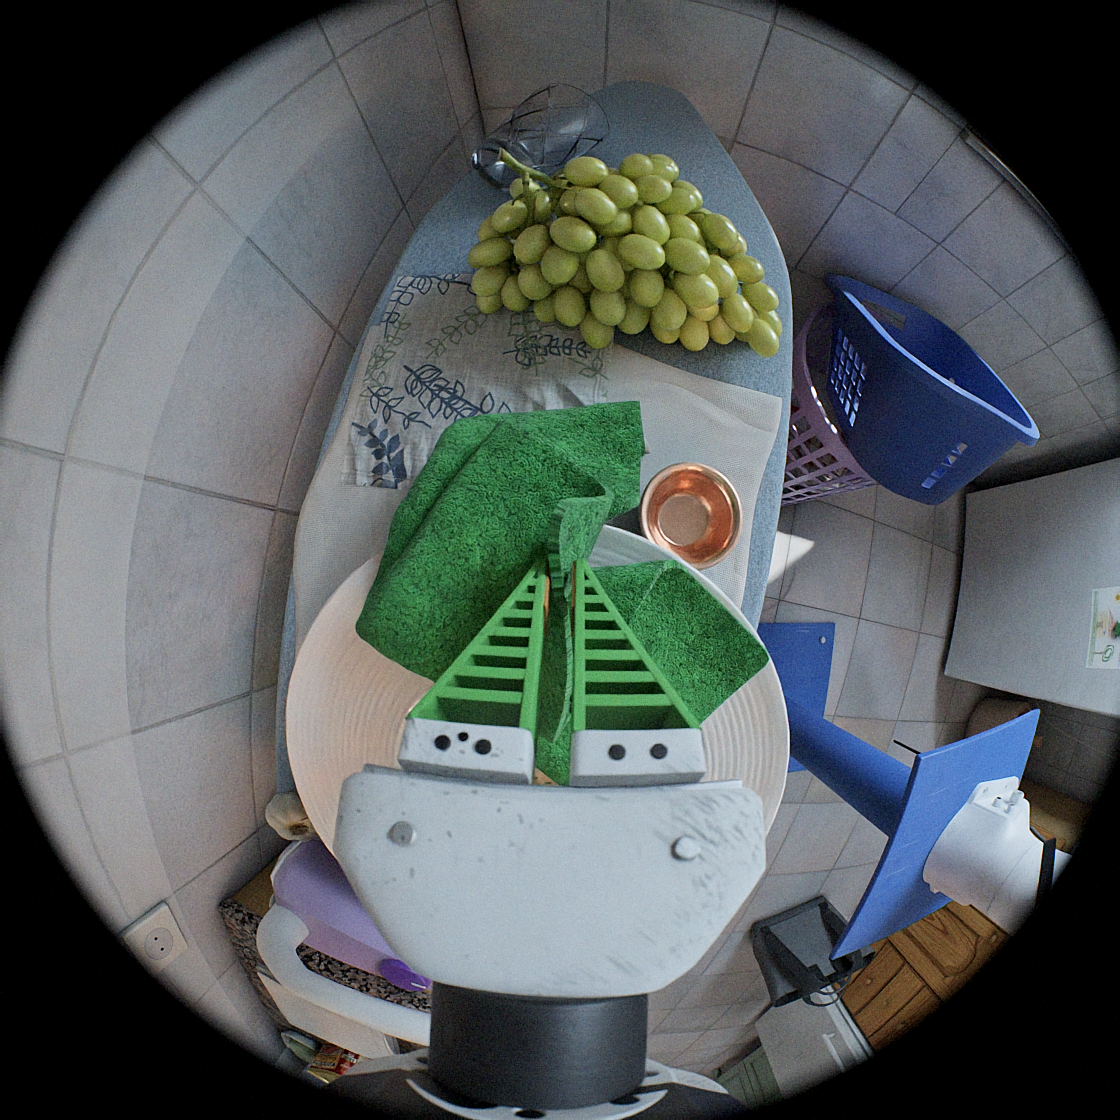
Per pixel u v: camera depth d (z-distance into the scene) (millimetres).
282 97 121
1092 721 464
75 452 117
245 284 219
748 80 246
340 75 149
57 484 107
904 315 544
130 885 116
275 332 280
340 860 68
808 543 1099
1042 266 207
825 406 756
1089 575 432
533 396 259
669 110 277
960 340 459
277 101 120
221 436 258
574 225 173
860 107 201
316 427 392
